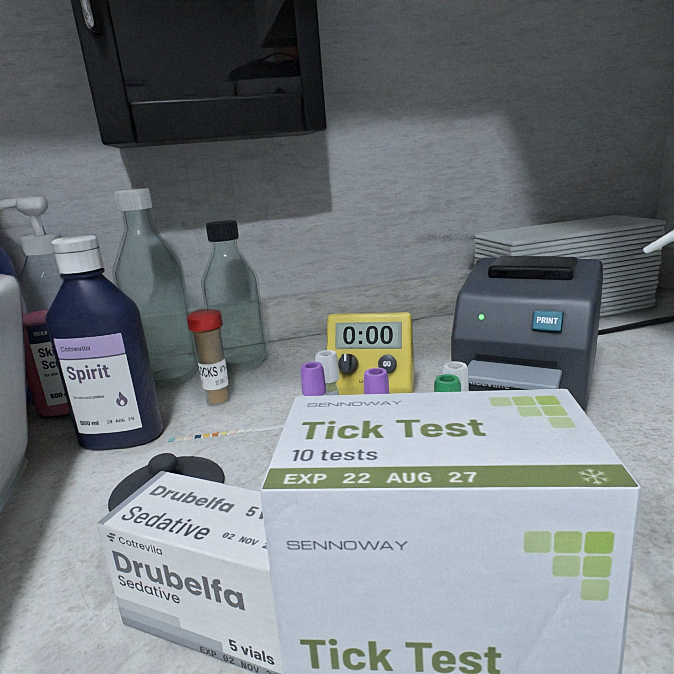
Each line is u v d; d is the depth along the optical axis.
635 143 0.718
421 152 0.650
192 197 0.601
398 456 0.156
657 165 0.737
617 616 0.147
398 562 0.148
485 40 0.629
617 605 0.146
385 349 0.481
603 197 0.731
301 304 0.655
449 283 0.696
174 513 0.248
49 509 0.365
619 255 0.631
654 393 0.454
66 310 0.397
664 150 0.732
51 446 0.449
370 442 0.164
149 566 0.241
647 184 0.742
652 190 0.747
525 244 0.593
